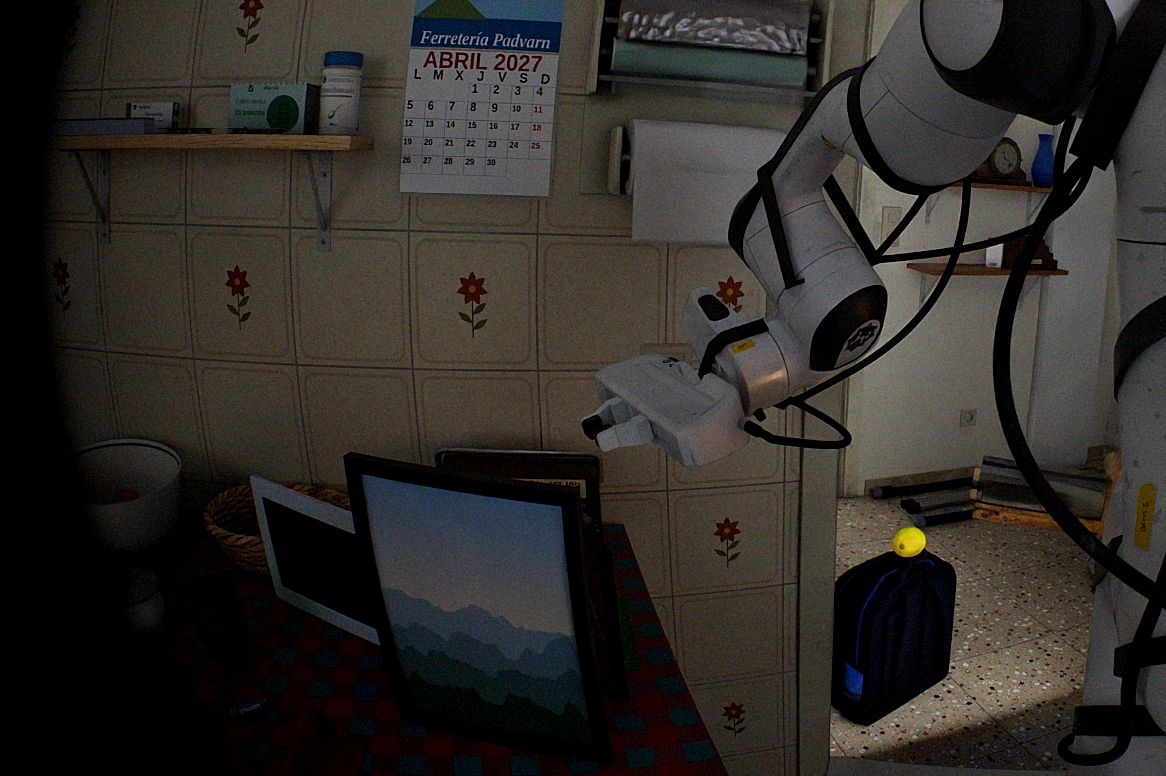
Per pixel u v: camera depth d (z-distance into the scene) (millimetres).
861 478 3170
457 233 995
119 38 665
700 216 1055
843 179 1259
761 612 1278
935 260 3224
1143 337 362
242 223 822
